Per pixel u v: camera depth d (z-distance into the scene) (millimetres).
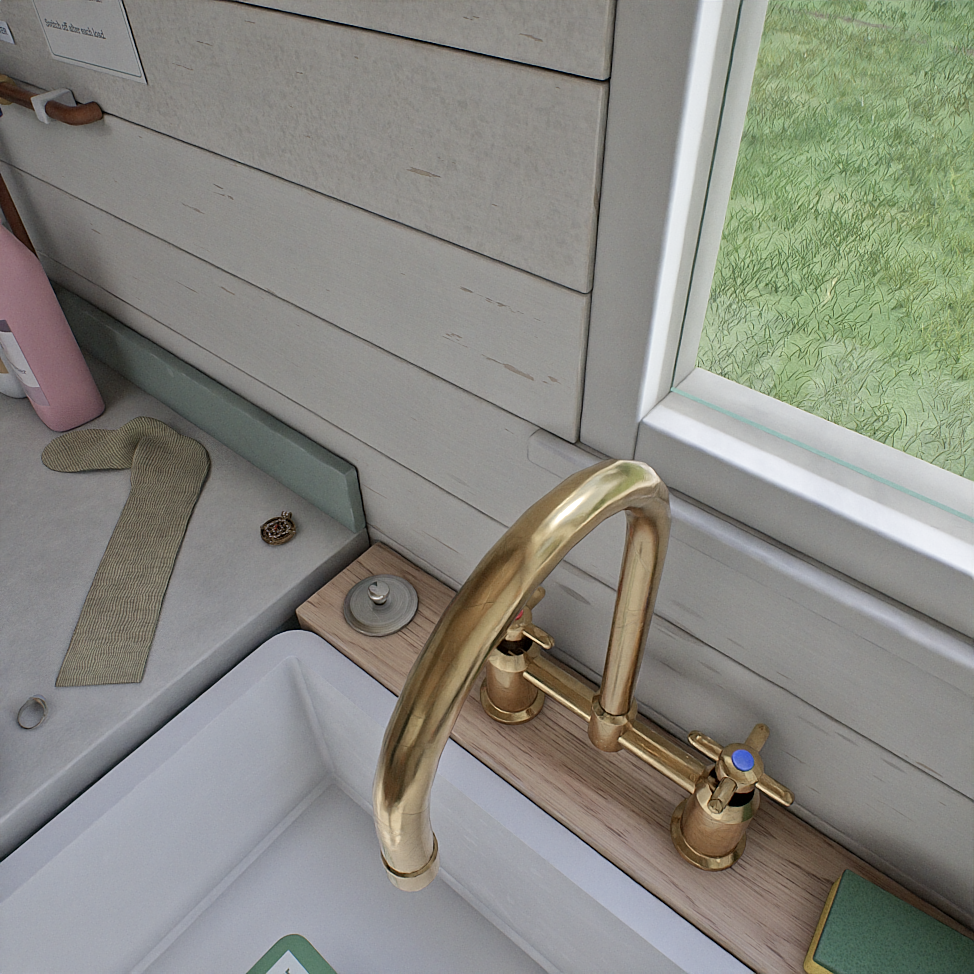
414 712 272
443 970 703
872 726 460
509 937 721
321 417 702
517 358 482
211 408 813
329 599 710
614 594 557
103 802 587
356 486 718
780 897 521
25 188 855
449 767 603
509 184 408
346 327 588
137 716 623
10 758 592
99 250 816
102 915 631
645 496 337
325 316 598
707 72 328
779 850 543
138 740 637
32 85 708
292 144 506
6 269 741
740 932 506
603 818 563
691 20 305
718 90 343
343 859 775
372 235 505
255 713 678
